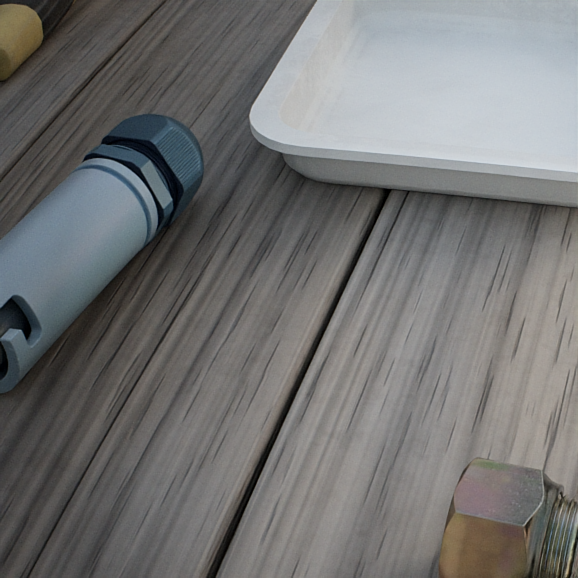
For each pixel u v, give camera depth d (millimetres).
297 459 372
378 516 357
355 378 401
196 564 339
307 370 404
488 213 476
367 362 407
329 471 369
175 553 342
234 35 583
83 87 547
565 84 550
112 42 574
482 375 406
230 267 443
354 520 355
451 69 555
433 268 448
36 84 541
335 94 531
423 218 471
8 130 509
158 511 353
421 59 561
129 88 540
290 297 431
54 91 536
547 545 314
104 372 397
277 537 349
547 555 314
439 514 359
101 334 411
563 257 457
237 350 409
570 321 429
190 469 367
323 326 428
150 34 582
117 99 532
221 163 495
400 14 588
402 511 359
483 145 506
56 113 526
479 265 451
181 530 348
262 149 504
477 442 382
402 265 448
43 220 395
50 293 382
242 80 548
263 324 419
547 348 418
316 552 346
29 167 488
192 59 562
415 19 588
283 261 447
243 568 339
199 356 405
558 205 479
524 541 310
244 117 523
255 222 464
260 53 569
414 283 441
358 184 482
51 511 350
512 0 582
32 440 371
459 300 435
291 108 492
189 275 438
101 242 405
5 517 346
